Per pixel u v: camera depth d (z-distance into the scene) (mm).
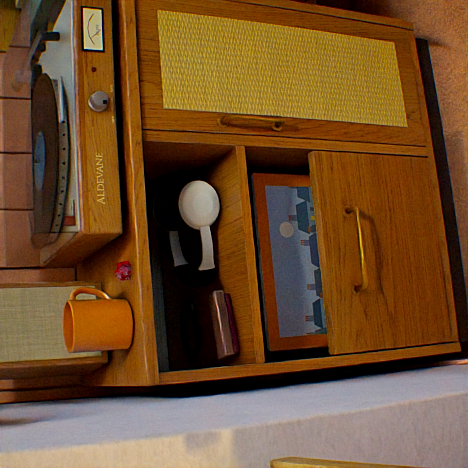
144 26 1193
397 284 1311
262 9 1303
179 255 1404
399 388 829
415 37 1552
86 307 1100
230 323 1229
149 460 534
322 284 1264
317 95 1315
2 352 1158
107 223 1114
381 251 1310
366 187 1323
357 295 1269
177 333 1483
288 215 1355
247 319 1194
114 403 1124
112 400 1246
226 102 1230
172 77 1195
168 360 1534
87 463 514
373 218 1316
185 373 1108
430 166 1407
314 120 1302
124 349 1173
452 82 1450
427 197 1382
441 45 1476
